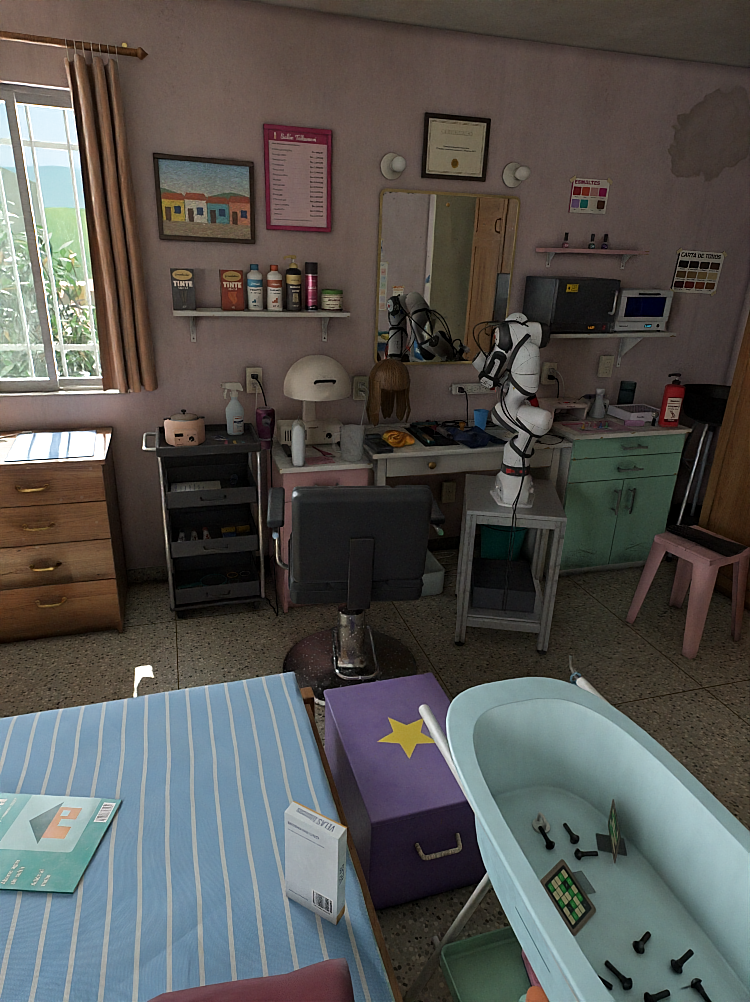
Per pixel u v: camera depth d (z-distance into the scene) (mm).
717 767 2204
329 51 2676
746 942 989
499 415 2653
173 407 2990
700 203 3410
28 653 2664
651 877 1155
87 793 1379
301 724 1592
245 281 2889
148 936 1106
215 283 2856
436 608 3097
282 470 2723
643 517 3394
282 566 2573
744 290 3682
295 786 1411
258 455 2730
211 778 1426
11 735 1531
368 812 1578
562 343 3463
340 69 2710
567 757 1311
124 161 2479
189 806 1355
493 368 2852
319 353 3099
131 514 3109
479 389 3382
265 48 2608
